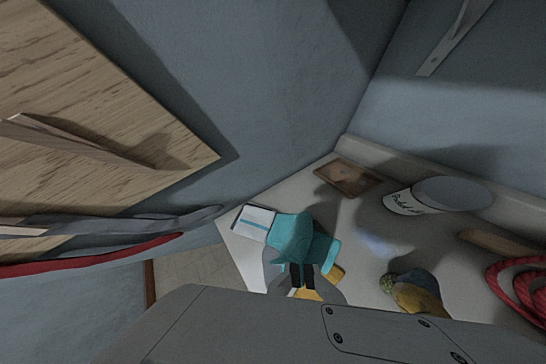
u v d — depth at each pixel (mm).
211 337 54
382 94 251
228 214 422
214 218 426
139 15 81
